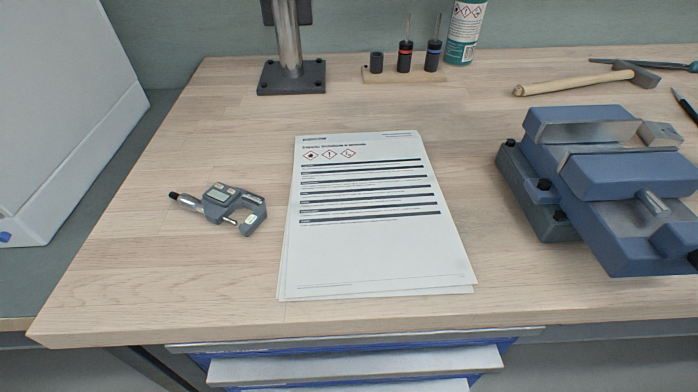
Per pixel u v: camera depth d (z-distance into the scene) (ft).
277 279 1.184
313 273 1.186
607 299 1.118
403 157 1.656
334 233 1.316
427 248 1.259
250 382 1.541
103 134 2.029
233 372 1.548
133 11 2.384
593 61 2.452
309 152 1.693
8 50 1.458
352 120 1.926
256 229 1.350
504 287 1.153
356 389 2.013
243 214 1.409
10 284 1.473
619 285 1.155
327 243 1.281
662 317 1.187
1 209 1.411
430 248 1.259
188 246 1.292
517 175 1.414
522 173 1.391
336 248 1.263
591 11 2.527
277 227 1.356
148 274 1.204
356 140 1.763
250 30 2.513
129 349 2.016
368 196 1.462
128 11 2.382
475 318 1.116
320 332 1.142
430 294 1.131
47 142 1.636
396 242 1.281
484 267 1.212
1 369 3.648
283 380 1.542
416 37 2.607
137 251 1.277
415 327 1.149
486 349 1.611
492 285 1.159
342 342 1.228
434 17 2.507
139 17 2.414
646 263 0.965
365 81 2.236
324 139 1.772
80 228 1.700
